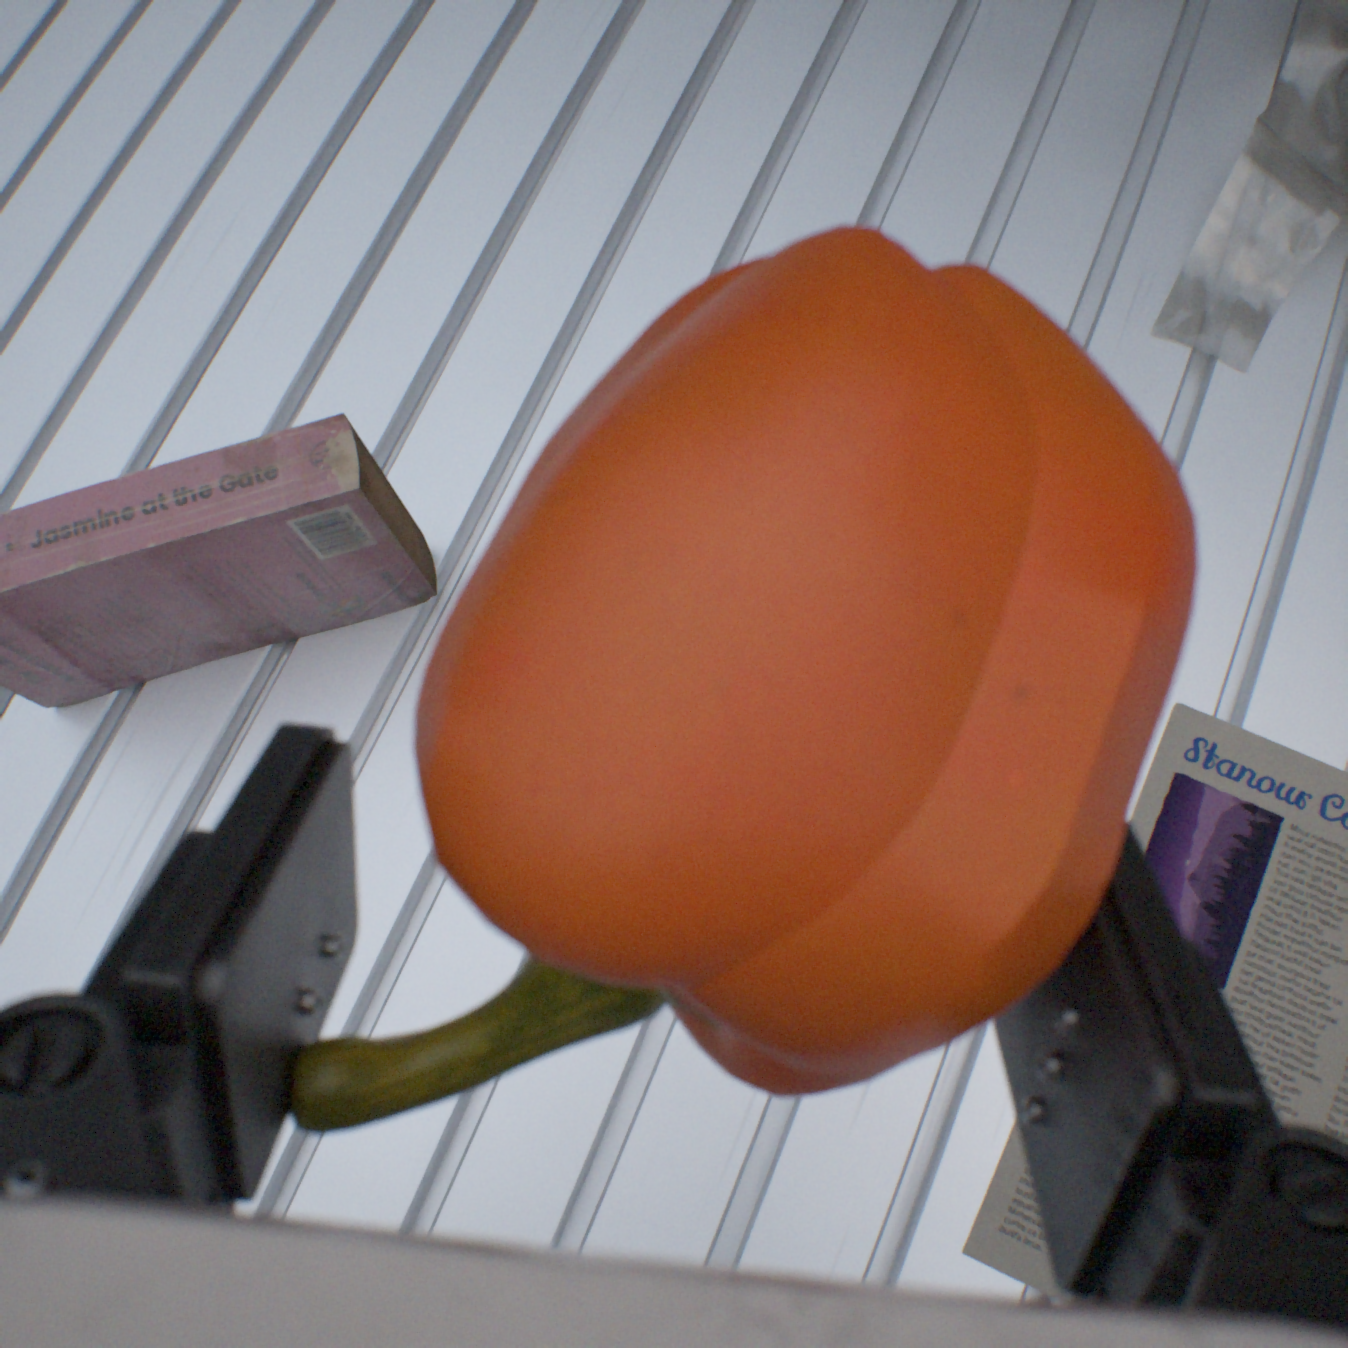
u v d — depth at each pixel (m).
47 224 0.554
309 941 0.118
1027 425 0.102
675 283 0.513
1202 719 0.436
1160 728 0.437
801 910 0.096
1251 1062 0.105
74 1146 0.080
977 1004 0.102
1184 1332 0.060
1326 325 0.480
